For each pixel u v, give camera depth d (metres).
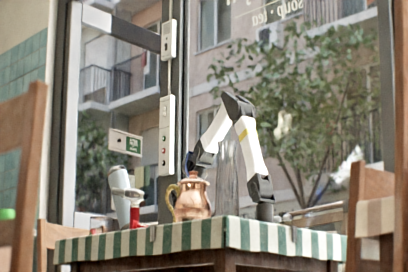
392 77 2.751
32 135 1.366
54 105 4.540
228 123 2.764
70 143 4.433
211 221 2.165
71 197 4.393
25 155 1.360
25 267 1.319
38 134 1.380
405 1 1.881
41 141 1.385
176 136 3.636
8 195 4.722
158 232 2.334
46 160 4.481
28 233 1.334
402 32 1.852
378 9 2.835
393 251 1.741
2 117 1.474
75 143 4.463
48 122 4.523
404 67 1.831
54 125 4.510
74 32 4.548
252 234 2.199
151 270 3.024
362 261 2.009
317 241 2.436
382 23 2.813
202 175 2.855
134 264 2.503
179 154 3.616
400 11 1.869
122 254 2.459
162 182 3.671
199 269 3.065
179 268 3.133
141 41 4.983
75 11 4.571
